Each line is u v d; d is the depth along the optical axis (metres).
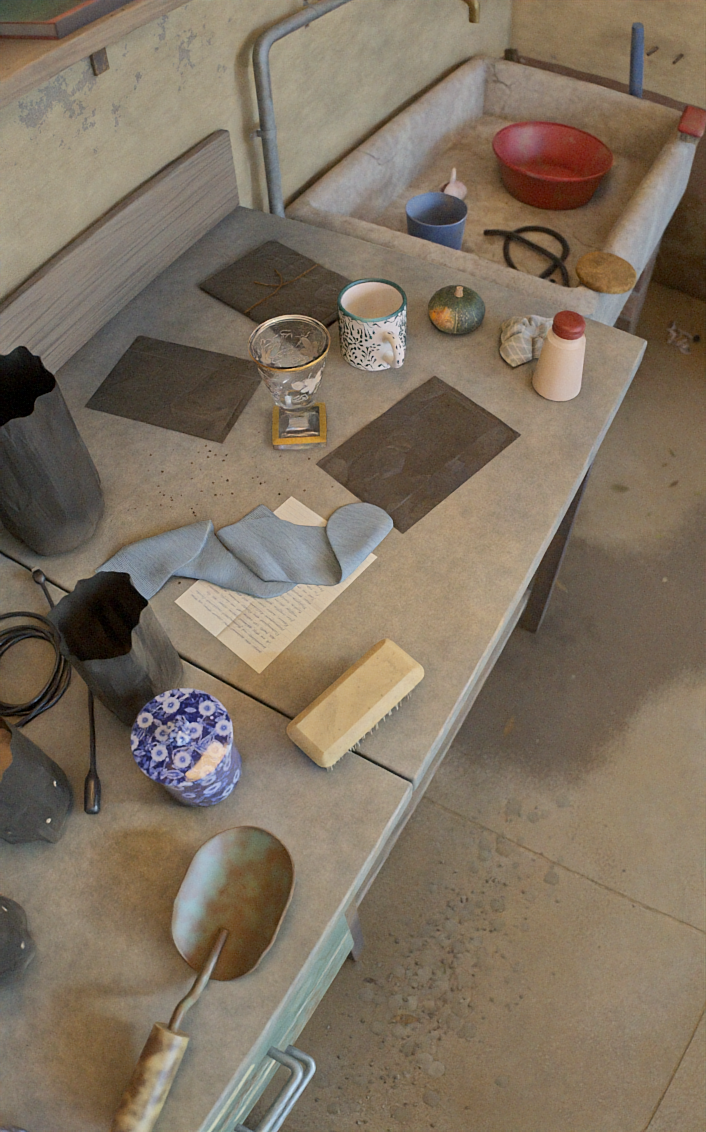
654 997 1.316
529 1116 1.214
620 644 1.698
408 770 0.750
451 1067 1.270
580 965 1.358
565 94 1.676
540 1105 1.223
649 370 2.126
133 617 0.767
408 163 1.610
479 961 1.369
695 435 2.003
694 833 1.477
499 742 1.593
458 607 0.840
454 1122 1.215
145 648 0.693
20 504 0.793
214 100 1.089
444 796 1.538
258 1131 0.686
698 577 1.781
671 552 1.817
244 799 0.738
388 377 1.014
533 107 1.748
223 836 0.692
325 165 1.452
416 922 1.413
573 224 1.573
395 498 0.912
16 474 0.759
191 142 1.096
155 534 0.896
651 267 1.937
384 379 1.012
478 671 0.814
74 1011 0.632
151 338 1.063
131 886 0.695
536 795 1.533
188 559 0.865
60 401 0.759
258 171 1.278
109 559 0.878
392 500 0.911
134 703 0.728
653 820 1.496
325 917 0.680
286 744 0.766
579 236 1.550
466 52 1.735
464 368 1.020
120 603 0.743
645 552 1.818
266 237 1.180
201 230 1.176
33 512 0.807
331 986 1.353
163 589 0.858
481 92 1.765
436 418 0.973
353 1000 1.339
